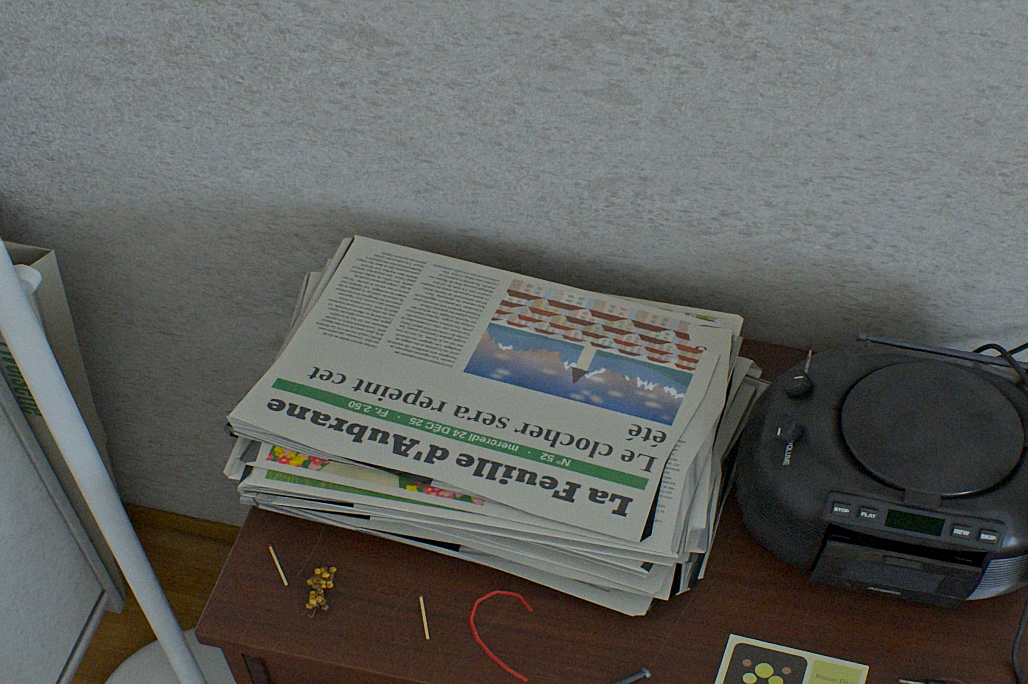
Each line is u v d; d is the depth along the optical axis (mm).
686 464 1206
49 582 1804
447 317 1287
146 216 1474
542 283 1312
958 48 1060
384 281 1310
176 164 1388
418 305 1294
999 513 1122
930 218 1224
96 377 1797
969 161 1157
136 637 2045
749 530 1215
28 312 1100
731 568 1231
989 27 1036
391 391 1238
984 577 1147
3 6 1245
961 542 1120
